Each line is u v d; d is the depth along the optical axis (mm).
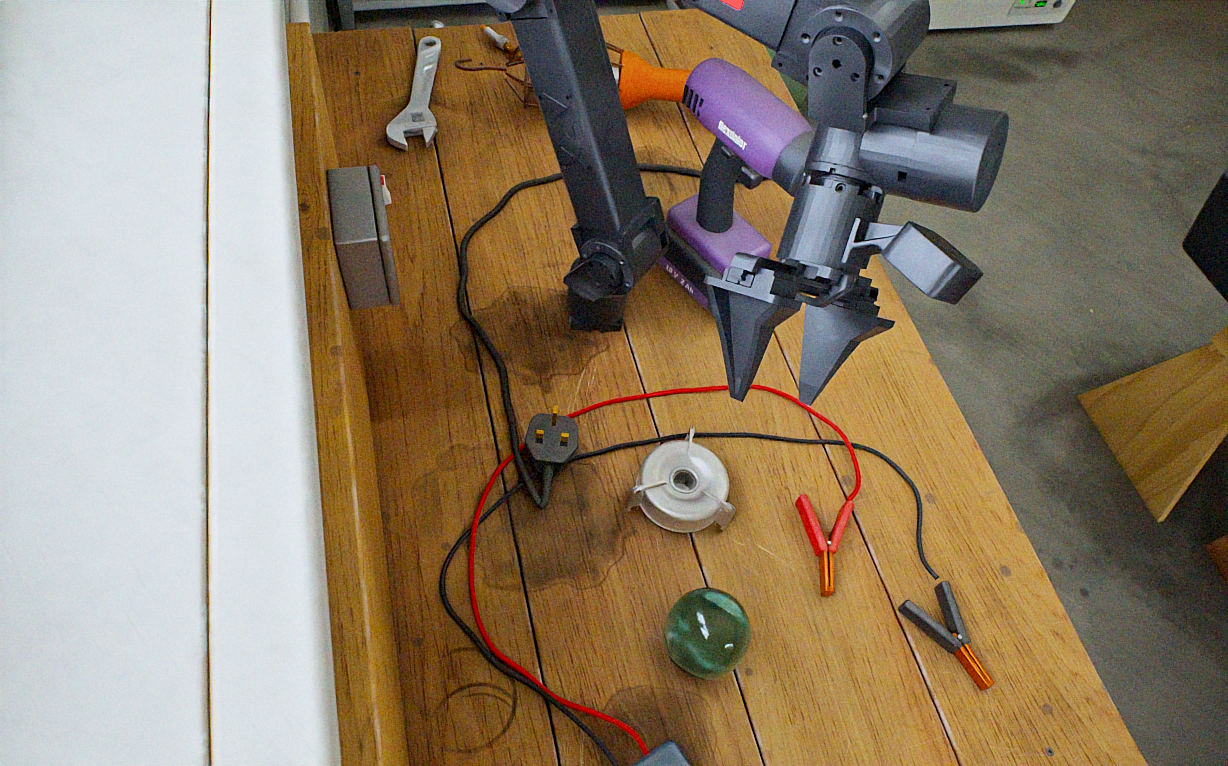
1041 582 749
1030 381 2019
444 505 739
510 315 858
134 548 337
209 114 477
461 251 889
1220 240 1549
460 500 743
